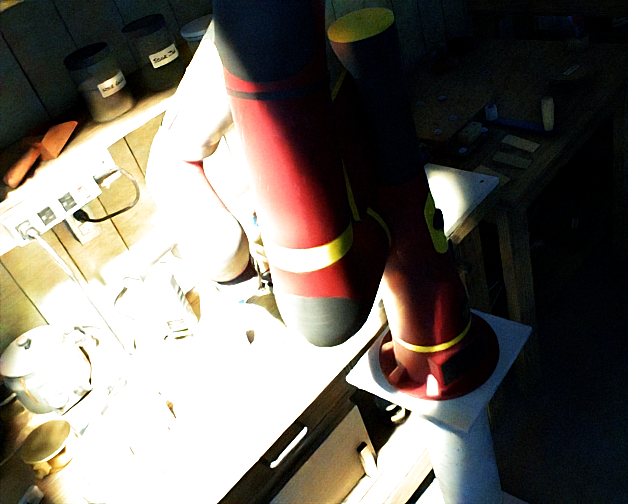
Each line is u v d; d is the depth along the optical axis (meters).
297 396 1.155
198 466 1.093
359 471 1.721
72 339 1.479
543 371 2.113
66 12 1.395
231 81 0.594
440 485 1.315
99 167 1.255
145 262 1.425
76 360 1.313
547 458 1.872
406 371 1.067
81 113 1.401
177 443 1.116
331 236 0.684
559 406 1.995
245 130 0.617
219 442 1.121
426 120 1.849
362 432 1.680
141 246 1.688
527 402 2.038
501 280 2.115
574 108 1.764
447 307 0.968
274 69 0.564
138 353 1.373
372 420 1.888
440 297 0.959
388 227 0.887
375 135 0.805
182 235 0.874
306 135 0.605
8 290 1.465
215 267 0.883
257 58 0.561
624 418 1.903
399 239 0.906
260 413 1.147
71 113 1.420
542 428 1.952
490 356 1.057
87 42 1.445
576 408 1.973
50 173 1.189
